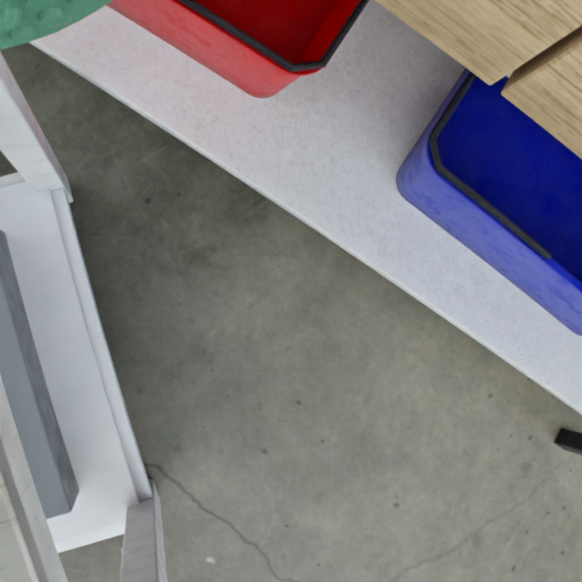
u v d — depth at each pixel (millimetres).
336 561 1063
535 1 255
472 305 881
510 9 268
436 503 1099
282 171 836
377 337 1086
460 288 878
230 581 1029
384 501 1081
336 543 1064
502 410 1127
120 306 1009
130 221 1015
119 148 1015
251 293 1048
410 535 1089
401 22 874
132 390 1009
